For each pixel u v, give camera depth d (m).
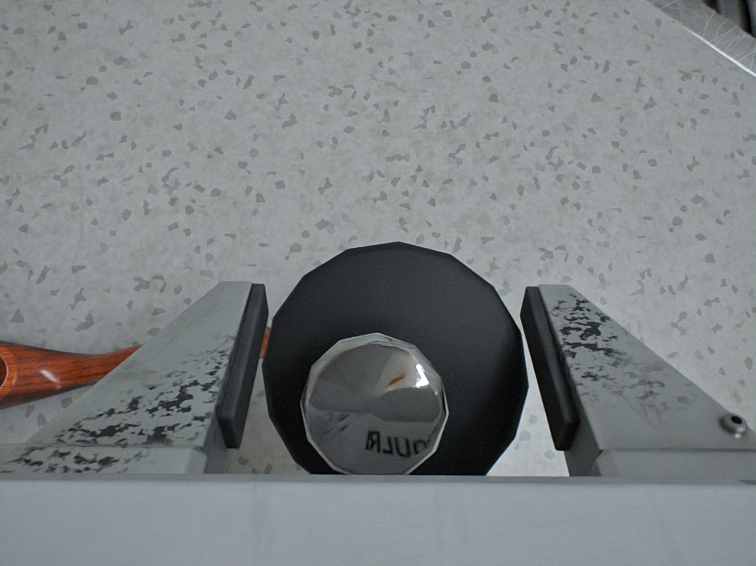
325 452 0.076
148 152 0.231
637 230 0.237
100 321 0.211
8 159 0.226
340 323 0.099
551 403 0.081
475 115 0.246
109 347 0.209
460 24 0.258
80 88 0.236
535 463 0.209
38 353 0.198
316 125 0.239
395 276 0.098
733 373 0.223
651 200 0.241
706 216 0.241
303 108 0.241
